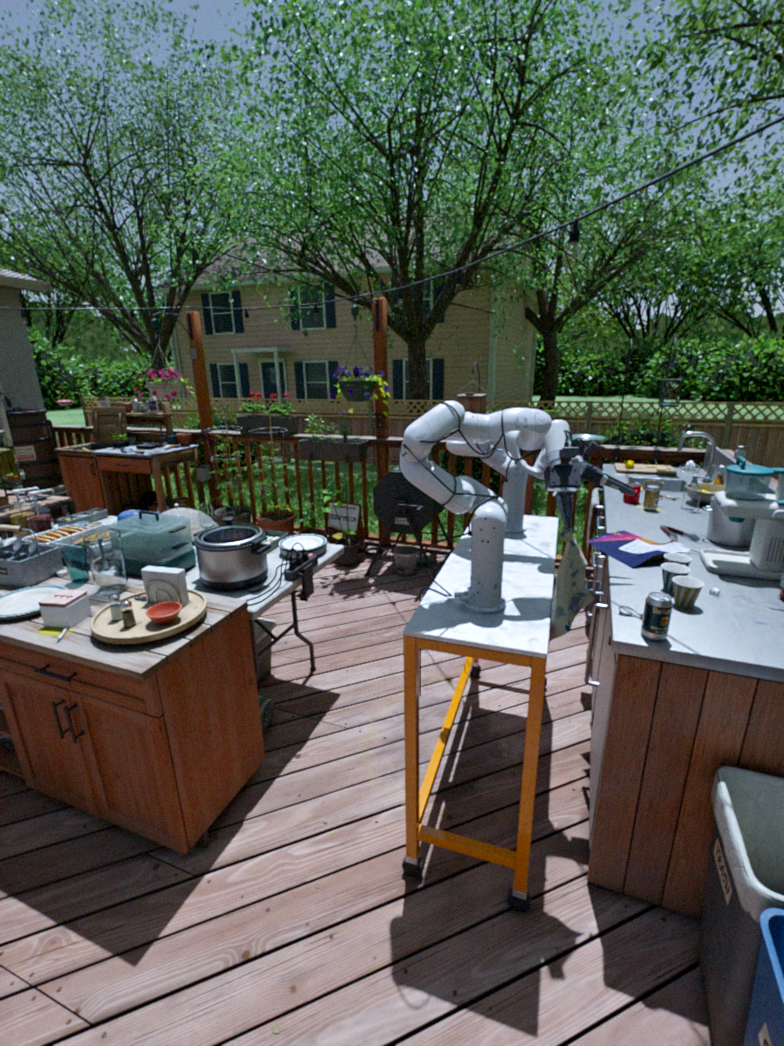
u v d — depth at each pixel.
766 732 1.251
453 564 1.787
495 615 1.419
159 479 4.598
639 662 1.320
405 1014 1.285
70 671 1.593
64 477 5.015
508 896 1.515
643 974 1.359
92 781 1.726
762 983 0.926
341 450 4.234
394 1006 1.301
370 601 3.543
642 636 1.343
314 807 1.894
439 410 1.358
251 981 1.360
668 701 1.321
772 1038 0.869
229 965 1.397
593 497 3.141
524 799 1.381
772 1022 0.873
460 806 1.887
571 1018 1.271
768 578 1.666
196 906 1.552
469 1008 1.294
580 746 2.170
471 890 1.585
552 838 1.754
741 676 1.235
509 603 1.488
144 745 1.557
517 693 2.526
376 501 3.808
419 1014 1.285
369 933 1.470
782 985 0.836
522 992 1.325
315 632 3.144
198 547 1.983
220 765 1.767
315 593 3.684
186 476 5.273
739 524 1.937
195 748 1.637
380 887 1.599
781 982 0.840
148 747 1.552
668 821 1.423
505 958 1.402
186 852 1.647
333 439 4.437
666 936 1.448
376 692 2.554
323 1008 1.300
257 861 1.691
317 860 1.690
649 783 1.411
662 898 1.507
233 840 1.767
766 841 1.286
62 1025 1.276
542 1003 1.302
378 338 4.056
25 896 1.592
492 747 2.173
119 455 4.630
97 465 4.865
